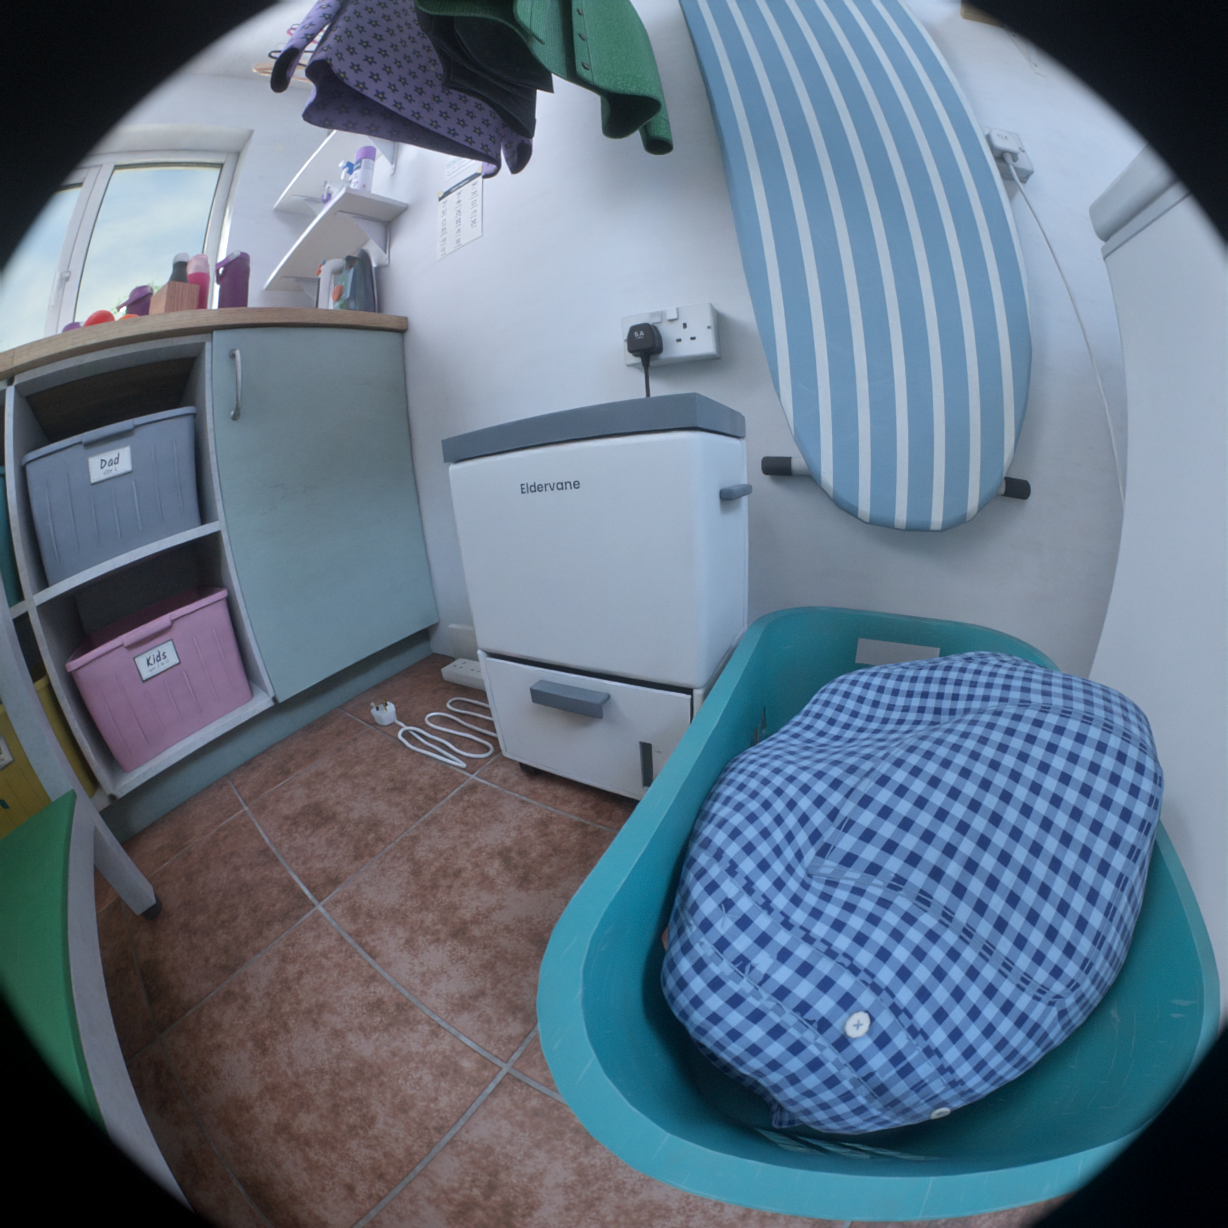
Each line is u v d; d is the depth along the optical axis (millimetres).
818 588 622
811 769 238
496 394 749
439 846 507
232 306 482
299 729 781
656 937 214
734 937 166
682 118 362
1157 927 63
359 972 313
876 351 391
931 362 362
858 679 312
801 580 630
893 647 593
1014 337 288
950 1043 91
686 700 441
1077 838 111
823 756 254
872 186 278
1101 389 250
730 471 437
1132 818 91
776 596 659
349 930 362
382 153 535
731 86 254
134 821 397
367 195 528
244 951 290
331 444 711
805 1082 108
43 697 237
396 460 870
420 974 326
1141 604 228
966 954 119
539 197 531
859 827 190
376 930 370
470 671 944
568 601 464
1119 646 269
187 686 527
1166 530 177
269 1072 164
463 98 256
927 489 430
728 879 191
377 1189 93
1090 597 392
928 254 295
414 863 475
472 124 295
